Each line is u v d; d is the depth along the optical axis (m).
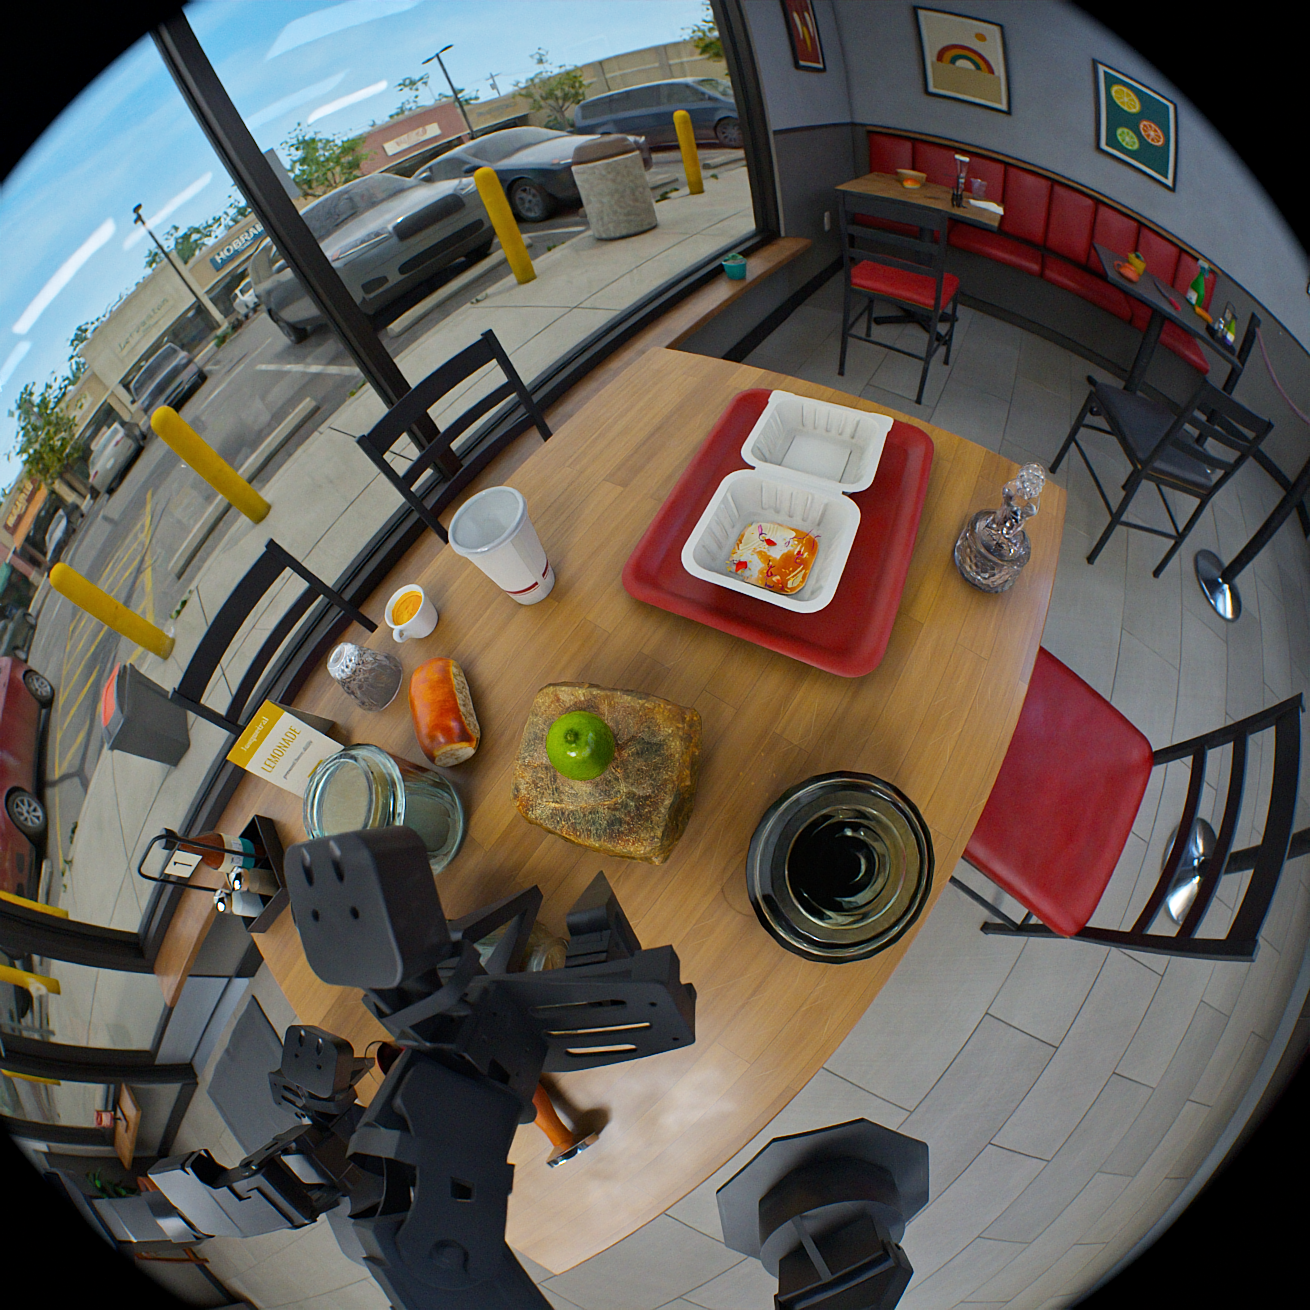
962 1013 0.747
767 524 0.545
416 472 0.919
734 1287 0.454
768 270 1.455
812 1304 0.085
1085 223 0.950
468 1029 0.120
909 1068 0.723
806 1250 0.152
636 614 0.542
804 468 0.569
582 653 0.537
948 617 0.449
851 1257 0.120
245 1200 0.080
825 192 1.637
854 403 0.616
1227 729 0.326
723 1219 0.228
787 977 0.347
